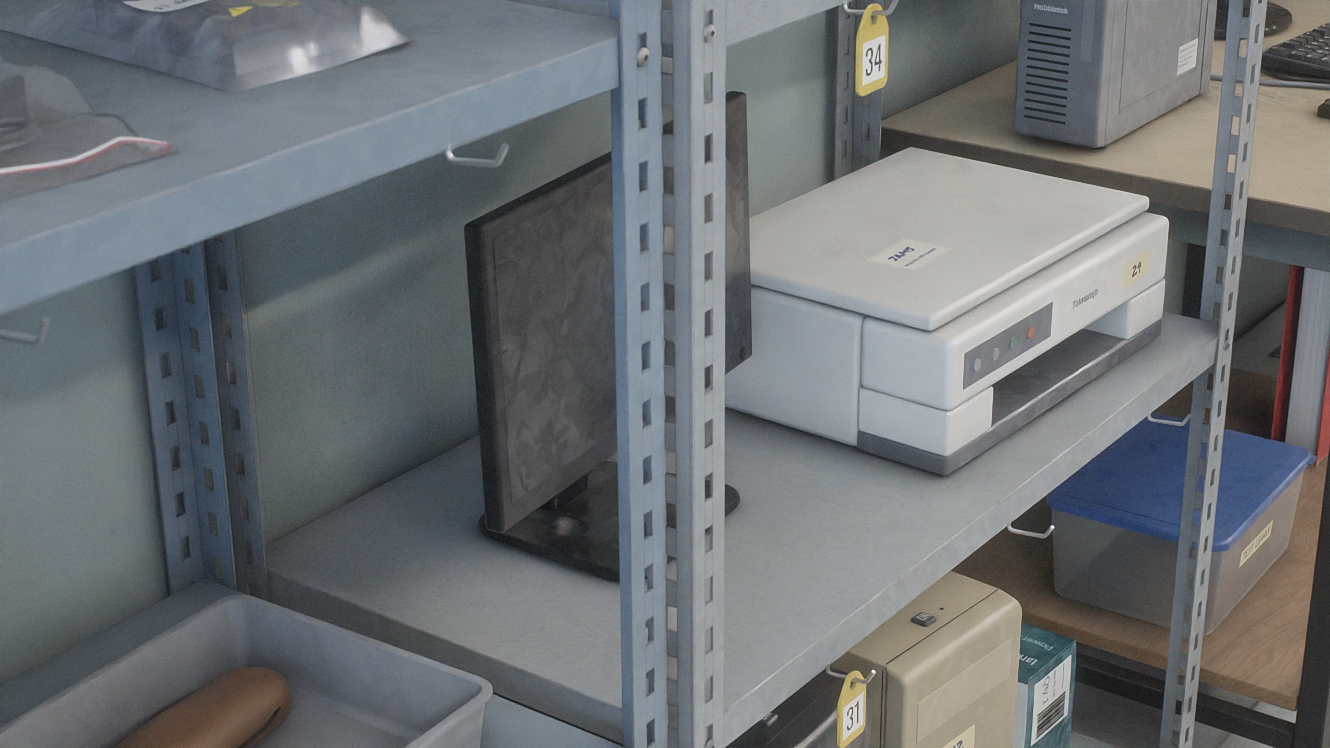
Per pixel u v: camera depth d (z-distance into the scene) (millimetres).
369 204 1772
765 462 1874
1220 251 2135
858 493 1817
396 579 1686
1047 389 1954
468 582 1680
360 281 1784
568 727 1489
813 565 1701
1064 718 2270
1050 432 1925
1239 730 2396
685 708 1468
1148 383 2023
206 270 1623
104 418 1592
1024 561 2631
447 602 1652
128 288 1582
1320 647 2298
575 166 1985
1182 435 2650
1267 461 2581
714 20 1299
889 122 2390
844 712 1605
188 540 1672
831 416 1890
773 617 1626
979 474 1848
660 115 1276
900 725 1856
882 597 1664
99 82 1152
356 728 1483
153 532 1658
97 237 956
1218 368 2145
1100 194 2081
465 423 1939
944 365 1797
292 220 1704
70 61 1192
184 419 1638
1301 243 2169
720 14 1303
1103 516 2460
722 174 1344
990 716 1968
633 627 1379
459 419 1931
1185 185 2182
